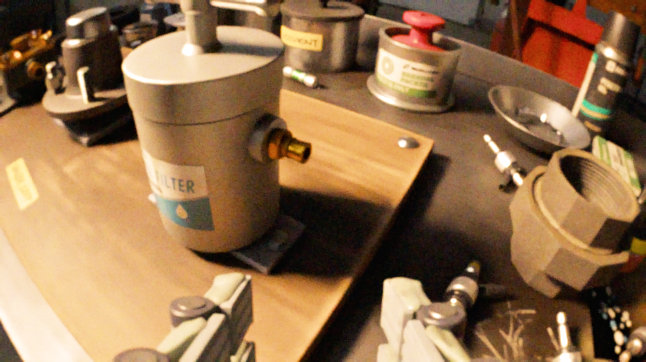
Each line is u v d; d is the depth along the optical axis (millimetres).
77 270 185
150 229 221
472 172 338
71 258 191
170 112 141
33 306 173
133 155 282
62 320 156
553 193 204
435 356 74
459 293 203
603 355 179
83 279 181
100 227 216
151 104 140
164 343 78
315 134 328
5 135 292
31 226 203
